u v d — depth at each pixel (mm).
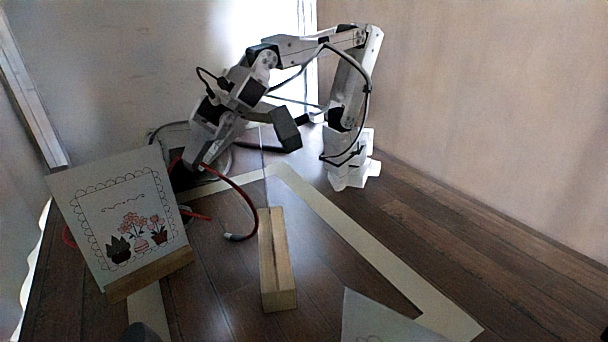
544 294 342
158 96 675
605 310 322
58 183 297
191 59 675
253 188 556
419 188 535
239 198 530
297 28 764
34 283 383
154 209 366
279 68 386
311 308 338
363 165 568
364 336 172
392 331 158
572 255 389
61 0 540
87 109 622
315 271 383
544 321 314
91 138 643
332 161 514
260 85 363
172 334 318
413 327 149
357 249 413
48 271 400
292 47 371
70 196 307
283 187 555
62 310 348
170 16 623
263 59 363
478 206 485
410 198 510
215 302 349
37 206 504
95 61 597
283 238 392
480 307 331
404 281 365
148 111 678
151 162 349
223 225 468
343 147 480
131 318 335
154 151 348
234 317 332
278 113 355
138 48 622
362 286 361
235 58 725
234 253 416
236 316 333
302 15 742
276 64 371
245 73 358
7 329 318
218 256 412
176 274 388
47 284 381
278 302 330
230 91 374
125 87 636
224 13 676
